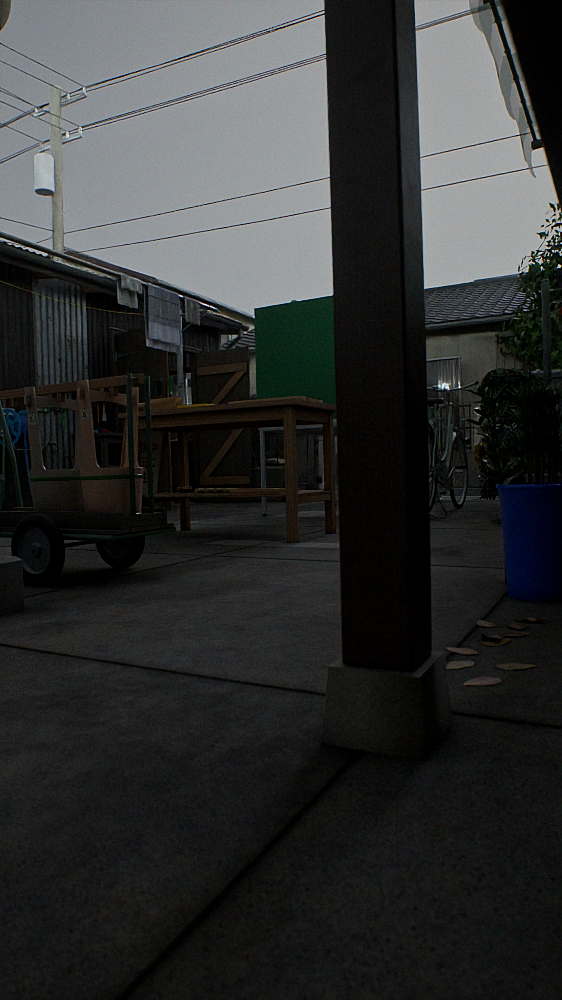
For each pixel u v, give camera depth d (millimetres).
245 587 2209
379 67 871
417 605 909
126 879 622
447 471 5313
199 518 5579
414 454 902
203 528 4575
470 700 1082
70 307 6496
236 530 4351
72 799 782
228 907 578
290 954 517
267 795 783
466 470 6149
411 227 903
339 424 922
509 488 1849
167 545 3560
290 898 588
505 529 1897
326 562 2746
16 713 1076
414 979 485
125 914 570
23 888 608
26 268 5651
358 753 899
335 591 2091
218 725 1008
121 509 2357
